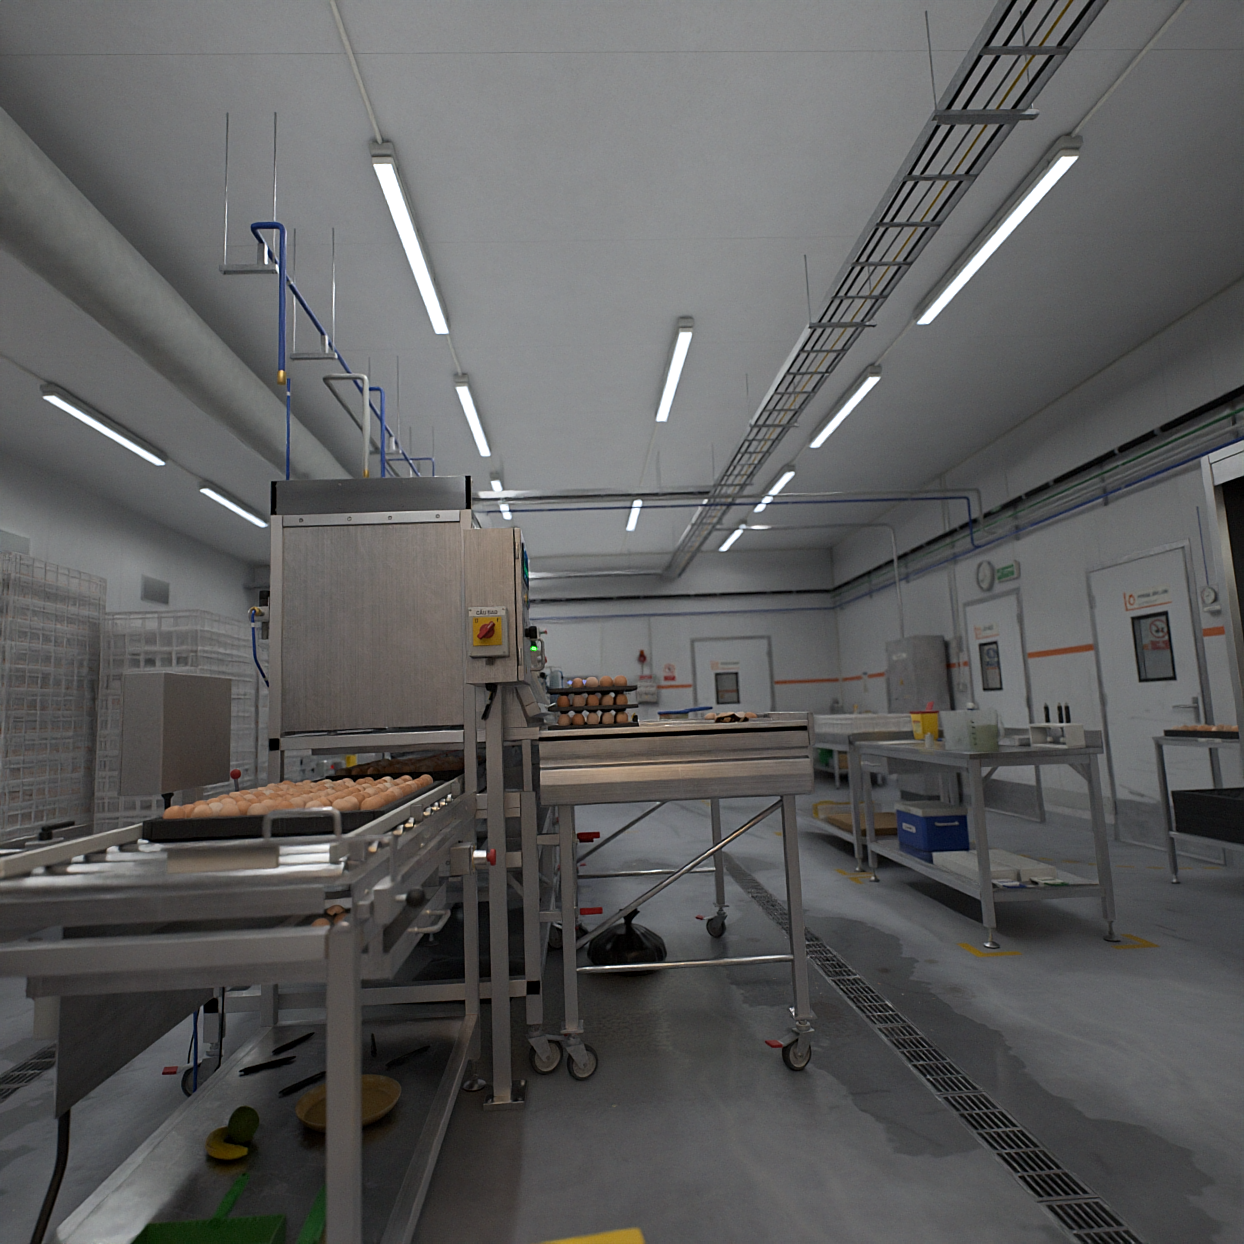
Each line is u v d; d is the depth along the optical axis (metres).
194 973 1.344
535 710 2.602
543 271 4.338
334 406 6.062
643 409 6.380
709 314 4.886
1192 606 5.171
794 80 3.084
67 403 5.583
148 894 1.256
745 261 4.322
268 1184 1.568
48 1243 1.414
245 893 1.152
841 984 3.385
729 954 3.607
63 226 3.147
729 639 12.091
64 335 4.817
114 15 2.683
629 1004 3.041
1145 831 5.669
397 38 2.820
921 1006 2.902
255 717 5.362
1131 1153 1.924
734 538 10.925
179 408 5.979
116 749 4.456
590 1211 1.787
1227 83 3.190
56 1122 2.300
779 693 12.021
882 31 2.875
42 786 4.098
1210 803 4.340
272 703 2.560
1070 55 3.018
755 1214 1.752
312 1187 1.552
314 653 2.597
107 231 3.403
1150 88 3.200
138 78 2.946
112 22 2.709
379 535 2.654
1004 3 2.352
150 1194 1.551
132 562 8.619
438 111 3.166
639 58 2.949
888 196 3.229
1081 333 5.354
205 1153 1.693
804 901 4.521
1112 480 5.773
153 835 1.646
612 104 3.167
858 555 11.176
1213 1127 2.023
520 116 3.210
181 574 9.689
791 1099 2.257
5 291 4.315
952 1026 2.713
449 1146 2.083
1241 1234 1.624
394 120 3.204
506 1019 2.337
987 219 4.032
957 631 8.366
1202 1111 2.102
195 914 1.146
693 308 4.805
